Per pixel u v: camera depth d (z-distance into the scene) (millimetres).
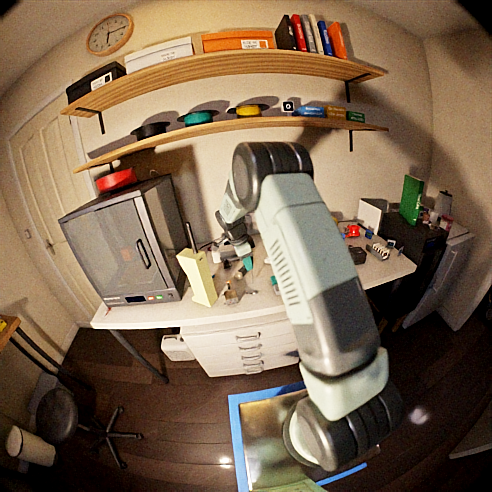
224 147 867
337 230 186
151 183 569
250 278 786
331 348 140
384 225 883
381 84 637
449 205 731
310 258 168
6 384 406
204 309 665
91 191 867
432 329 928
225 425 790
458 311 783
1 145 484
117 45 426
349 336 143
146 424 770
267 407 287
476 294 611
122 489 323
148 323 631
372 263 730
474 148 442
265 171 200
